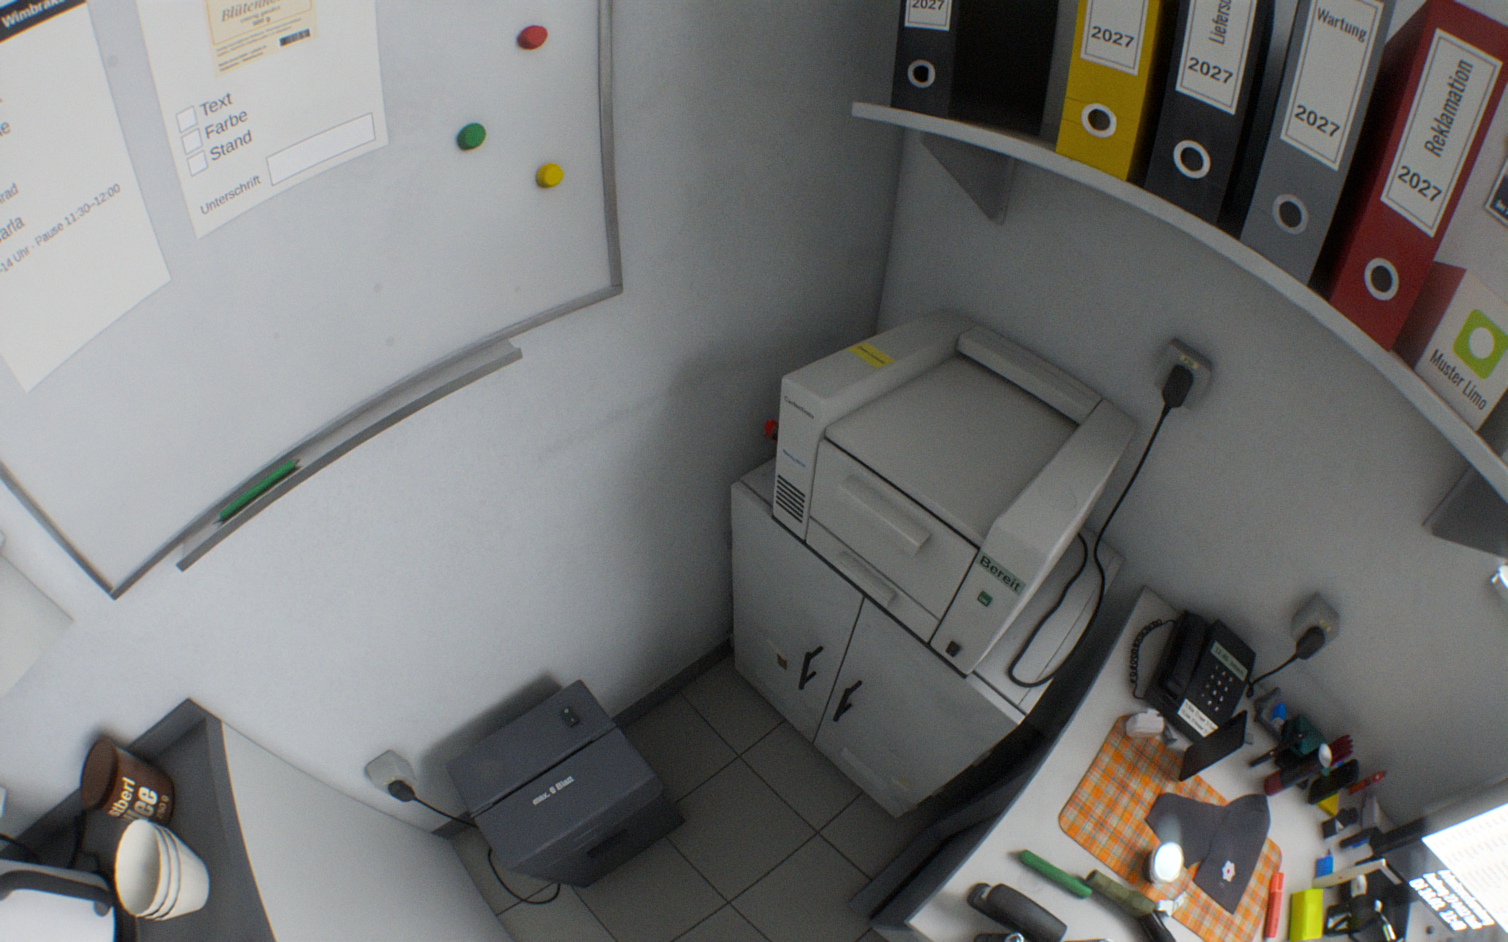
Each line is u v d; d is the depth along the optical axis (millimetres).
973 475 645
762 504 924
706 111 532
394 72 255
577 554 867
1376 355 214
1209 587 726
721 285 746
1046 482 578
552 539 806
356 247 345
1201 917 400
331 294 351
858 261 920
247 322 288
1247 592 656
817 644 1004
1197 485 684
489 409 598
